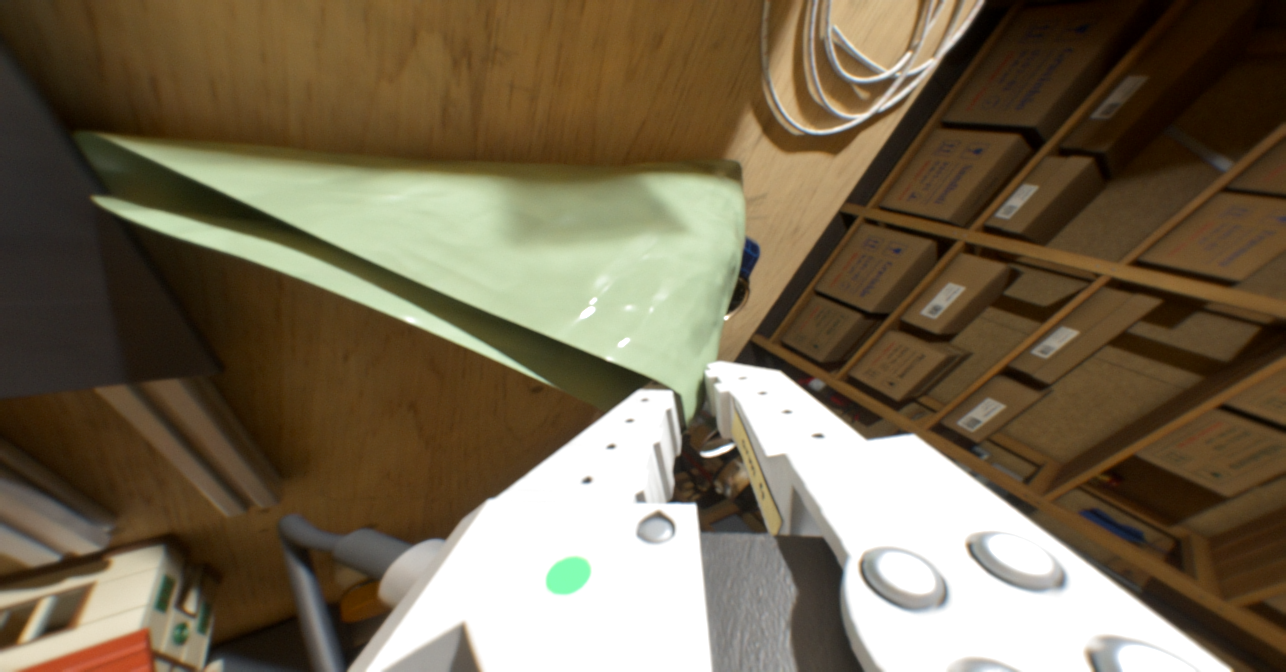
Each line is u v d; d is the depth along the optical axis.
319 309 0.166
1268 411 0.972
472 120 0.147
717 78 0.182
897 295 1.661
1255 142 1.208
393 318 0.185
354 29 0.117
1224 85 1.244
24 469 0.147
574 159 0.175
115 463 0.168
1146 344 1.391
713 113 0.193
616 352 0.094
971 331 1.770
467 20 0.128
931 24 0.218
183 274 0.137
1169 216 1.338
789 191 0.257
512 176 0.132
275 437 0.197
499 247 0.108
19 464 0.146
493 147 0.156
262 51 0.112
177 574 0.203
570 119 0.163
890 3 0.199
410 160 0.128
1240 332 1.245
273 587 0.276
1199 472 1.060
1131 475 1.433
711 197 0.158
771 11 0.173
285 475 0.216
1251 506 1.247
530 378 0.258
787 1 0.173
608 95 0.164
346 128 0.131
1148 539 1.411
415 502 0.289
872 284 1.635
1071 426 1.544
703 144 0.202
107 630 0.167
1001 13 1.376
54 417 0.147
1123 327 1.135
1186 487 1.341
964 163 1.396
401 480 0.265
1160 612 1.399
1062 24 1.188
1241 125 1.225
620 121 0.174
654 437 0.072
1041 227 1.343
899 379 1.603
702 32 0.165
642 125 0.180
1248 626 0.977
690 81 0.177
